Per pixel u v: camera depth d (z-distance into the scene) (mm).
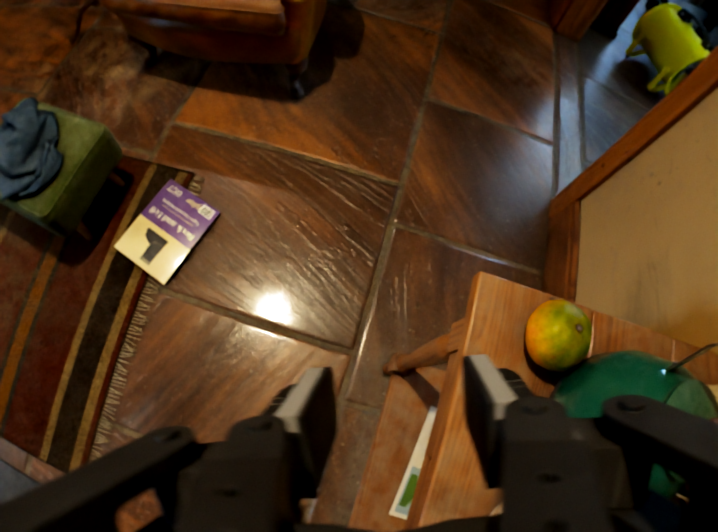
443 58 1559
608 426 61
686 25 1429
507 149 1446
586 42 1775
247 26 991
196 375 1077
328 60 1479
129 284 1121
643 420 56
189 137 1304
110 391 1021
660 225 782
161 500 67
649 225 823
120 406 1017
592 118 1580
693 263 650
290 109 1383
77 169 905
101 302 1092
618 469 58
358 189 1312
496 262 1292
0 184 828
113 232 1160
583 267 1088
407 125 1420
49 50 1379
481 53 1606
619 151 986
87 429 975
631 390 313
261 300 1164
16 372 985
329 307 1182
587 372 375
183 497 67
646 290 783
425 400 964
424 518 370
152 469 62
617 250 937
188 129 1313
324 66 1467
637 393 307
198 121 1328
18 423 939
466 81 1534
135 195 1206
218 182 1264
